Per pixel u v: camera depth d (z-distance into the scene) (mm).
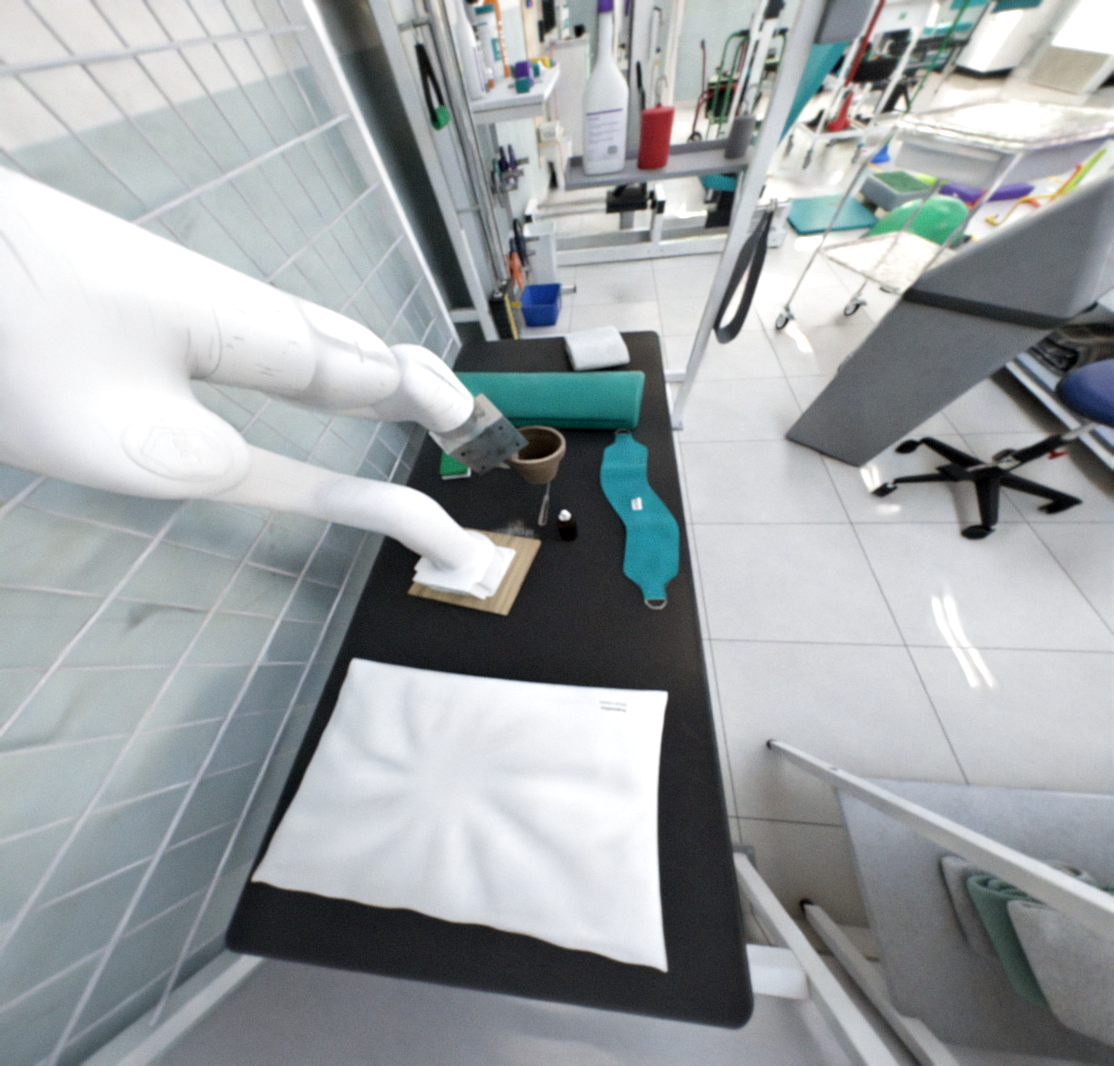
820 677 943
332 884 353
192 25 455
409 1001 523
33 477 334
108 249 126
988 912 484
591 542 616
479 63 1105
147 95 412
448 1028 488
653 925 321
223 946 512
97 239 124
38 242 113
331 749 411
